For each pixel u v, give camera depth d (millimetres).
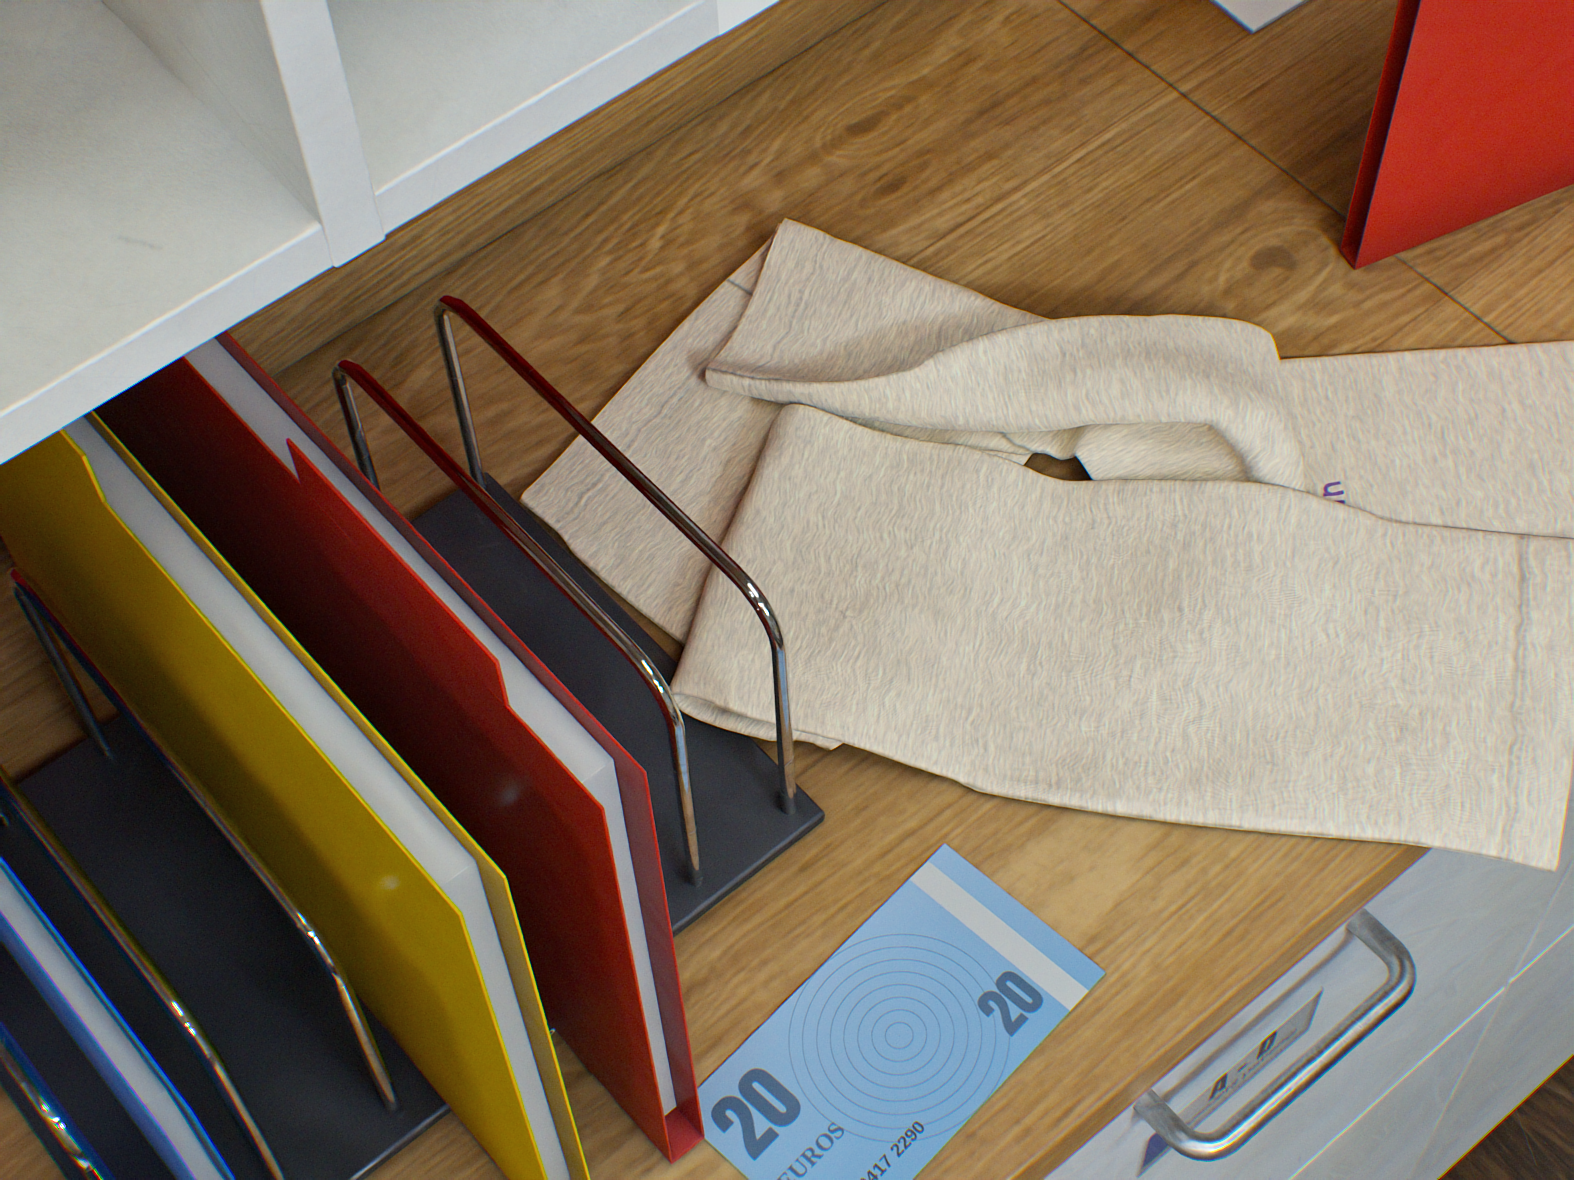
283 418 651
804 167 1016
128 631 735
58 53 478
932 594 876
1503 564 882
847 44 1056
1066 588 884
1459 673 860
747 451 928
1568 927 1248
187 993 806
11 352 435
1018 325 920
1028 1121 777
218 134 464
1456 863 954
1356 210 961
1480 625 868
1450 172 948
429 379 958
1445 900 988
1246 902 818
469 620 613
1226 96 1031
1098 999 800
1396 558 885
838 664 855
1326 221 989
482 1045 646
